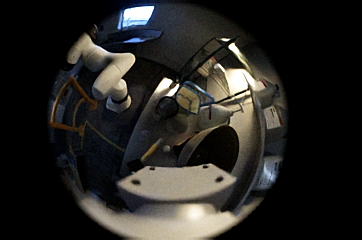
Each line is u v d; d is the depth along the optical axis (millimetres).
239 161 246
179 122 515
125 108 499
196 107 486
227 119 364
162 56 1296
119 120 482
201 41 564
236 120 413
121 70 196
